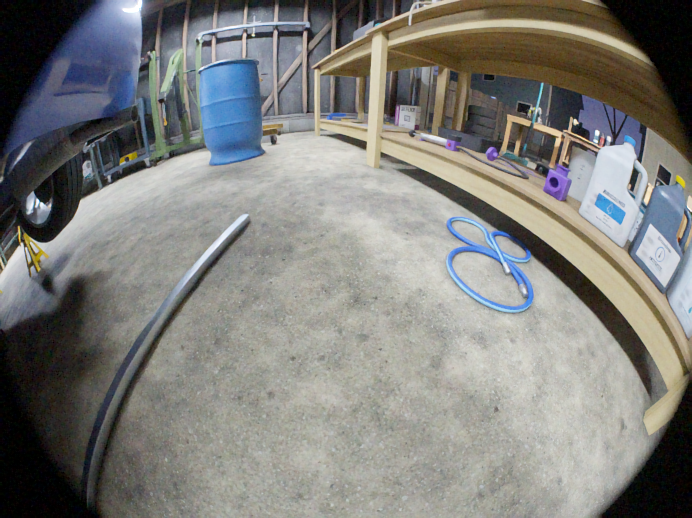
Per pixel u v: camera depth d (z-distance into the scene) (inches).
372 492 6.26
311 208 28.23
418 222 26.16
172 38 45.33
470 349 12.68
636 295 7.06
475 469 6.47
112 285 15.10
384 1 57.83
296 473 6.95
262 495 5.66
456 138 28.49
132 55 7.64
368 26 33.14
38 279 11.63
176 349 11.53
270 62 79.49
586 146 64.44
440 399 10.19
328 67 63.13
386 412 9.81
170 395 8.89
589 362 9.57
